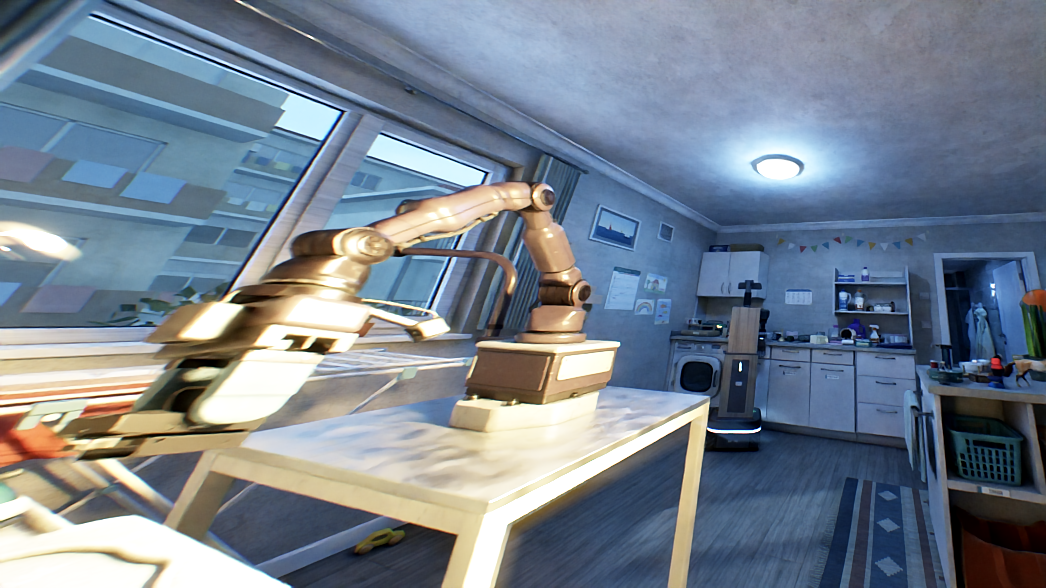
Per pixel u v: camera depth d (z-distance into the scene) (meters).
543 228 0.641
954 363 5.949
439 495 0.380
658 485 1.844
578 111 1.879
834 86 1.597
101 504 0.898
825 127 1.944
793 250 3.925
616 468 2.023
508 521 0.383
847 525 1.546
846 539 1.447
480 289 1.758
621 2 1.204
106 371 0.875
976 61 1.412
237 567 0.283
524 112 1.909
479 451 0.489
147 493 0.684
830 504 1.721
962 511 1.246
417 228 0.394
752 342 2.641
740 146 2.201
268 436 0.513
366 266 0.333
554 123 2.011
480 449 0.495
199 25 1.055
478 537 0.354
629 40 1.372
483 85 1.688
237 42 1.116
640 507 1.631
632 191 2.860
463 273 1.751
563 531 1.434
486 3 1.228
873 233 3.734
